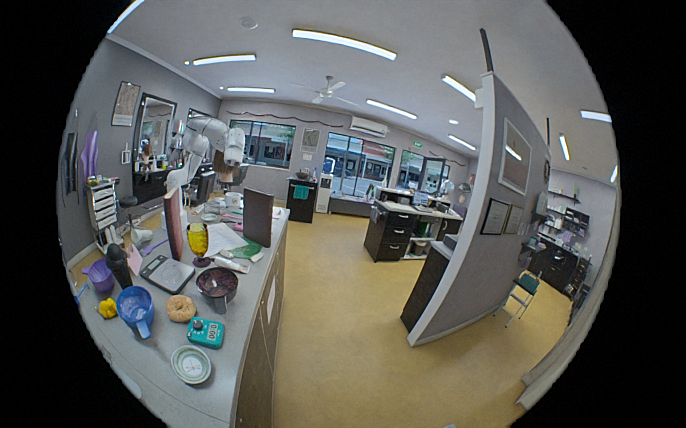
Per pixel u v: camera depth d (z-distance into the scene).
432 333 1.038
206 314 0.289
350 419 0.409
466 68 1.186
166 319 0.200
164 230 0.531
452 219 2.512
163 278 0.293
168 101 1.710
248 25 1.046
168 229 0.376
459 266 0.868
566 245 1.250
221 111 3.682
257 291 0.445
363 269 2.213
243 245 0.665
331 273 2.010
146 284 0.243
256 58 1.753
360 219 4.451
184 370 0.112
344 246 2.805
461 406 0.311
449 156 5.022
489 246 0.895
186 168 0.638
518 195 0.866
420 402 0.478
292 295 1.502
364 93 2.816
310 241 2.750
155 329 0.151
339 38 1.312
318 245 2.671
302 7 0.880
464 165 5.169
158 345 0.121
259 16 0.938
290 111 4.034
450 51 1.055
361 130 4.210
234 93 3.316
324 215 4.228
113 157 0.804
